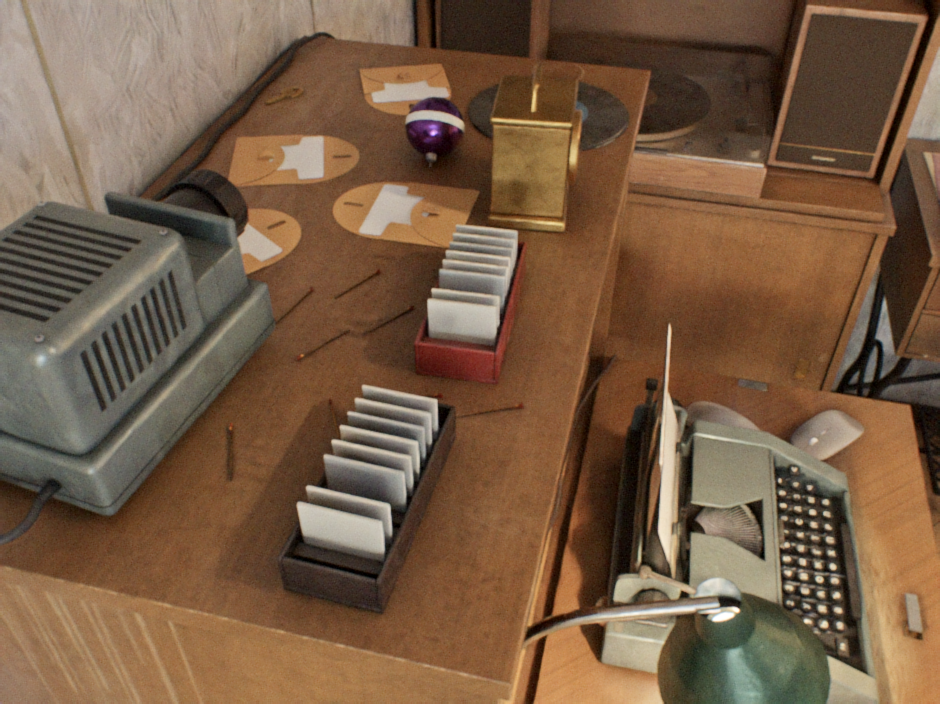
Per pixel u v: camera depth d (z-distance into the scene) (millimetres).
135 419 545
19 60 677
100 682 622
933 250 1522
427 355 643
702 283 1725
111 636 570
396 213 823
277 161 891
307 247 783
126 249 536
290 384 649
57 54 716
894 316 1717
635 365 1323
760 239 1633
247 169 881
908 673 949
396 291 734
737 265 1680
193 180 647
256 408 630
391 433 550
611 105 989
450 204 832
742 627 589
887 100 1522
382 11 1458
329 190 856
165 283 549
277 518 556
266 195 849
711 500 1015
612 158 905
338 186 862
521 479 580
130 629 557
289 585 512
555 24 1862
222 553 535
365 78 1045
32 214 566
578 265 763
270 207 833
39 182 721
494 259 679
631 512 1020
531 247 783
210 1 932
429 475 552
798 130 1596
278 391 643
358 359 670
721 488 1029
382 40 1481
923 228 1583
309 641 494
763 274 1679
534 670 972
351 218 817
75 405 499
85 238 545
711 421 1200
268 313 663
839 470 1167
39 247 538
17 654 626
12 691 674
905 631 988
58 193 746
